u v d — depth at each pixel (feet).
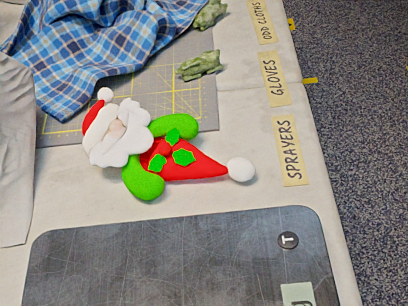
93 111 1.875
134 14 2.158
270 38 2.167
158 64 2.146
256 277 1.423
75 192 1.799
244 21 2.267
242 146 1.828
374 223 4.447
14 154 1.759
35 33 2.385
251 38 2.189
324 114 5.294
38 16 2.365
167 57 2.166
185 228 1.551
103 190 1.788
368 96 5.368
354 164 4.858
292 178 1.710
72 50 2.215
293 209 1.542
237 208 1.670
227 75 2.066
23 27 2.307
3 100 1.719
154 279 1.460
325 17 6.258
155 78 2.094
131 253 1.522
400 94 5.326
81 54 2.229
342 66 5.694
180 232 1.544
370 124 5.132
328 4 6.407
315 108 5.362
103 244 1.554
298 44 6.018
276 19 2.246
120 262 1.508
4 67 1.768
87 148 1.788
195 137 1.884
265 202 1.670
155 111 1.977
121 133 1.747
